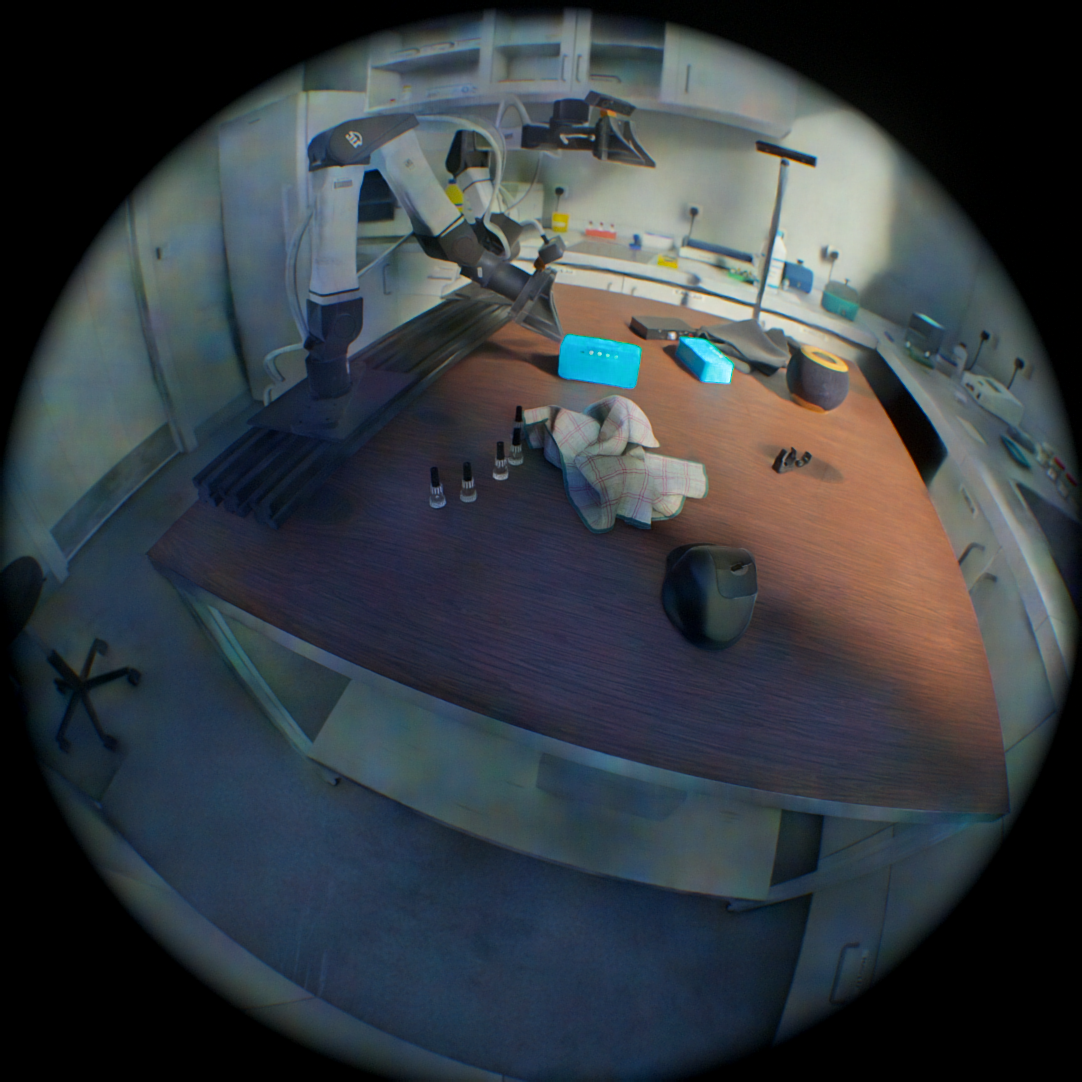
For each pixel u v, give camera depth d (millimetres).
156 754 1003
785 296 1331
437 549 508
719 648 428
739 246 1692
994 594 568
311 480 556
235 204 1509
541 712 386
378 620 439
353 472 596
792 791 334
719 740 371
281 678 1260
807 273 1471
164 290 1503
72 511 1431
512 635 439
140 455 1792
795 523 579
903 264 1388
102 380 1408
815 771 345
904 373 1023
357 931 798
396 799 856
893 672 417
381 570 483
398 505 554
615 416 618
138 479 1820
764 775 346
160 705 1117
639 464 539
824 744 363
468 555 505
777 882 911
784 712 389
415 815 1035
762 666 424
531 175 1747
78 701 961
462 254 612
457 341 822
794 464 678
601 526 530
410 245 1543
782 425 772
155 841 817
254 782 1023
